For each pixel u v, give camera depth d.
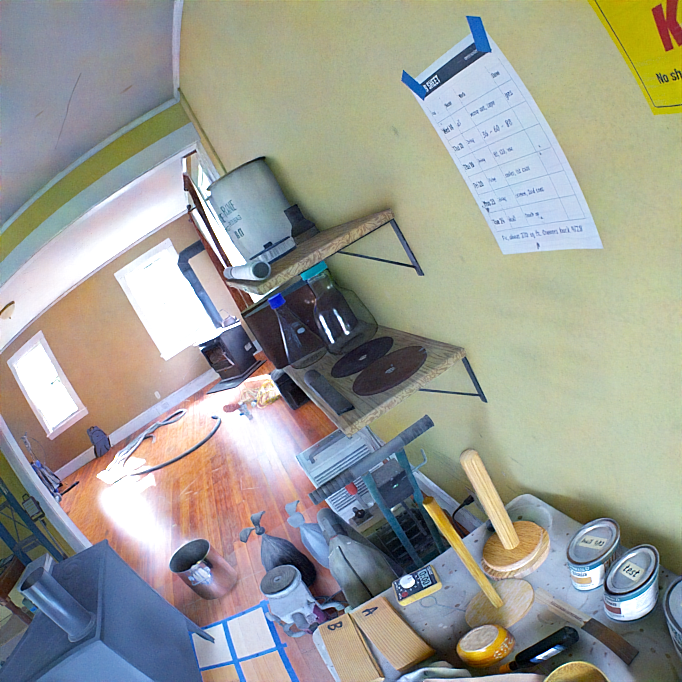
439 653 0.691
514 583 0.762
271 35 0.893
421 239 0.900
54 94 1.311
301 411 4.440
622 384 0.571
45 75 1.098
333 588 2.052
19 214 2.159
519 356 0.811
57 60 1.067
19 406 6.509
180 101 2.389
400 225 0.945
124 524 3.909
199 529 3.232
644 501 0.615
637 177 0.372
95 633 0.994
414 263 0.977
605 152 0.395
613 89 0.324
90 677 0.952
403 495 1.263
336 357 1.391
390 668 0.700
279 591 1.796
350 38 0.664
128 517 4.031
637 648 0.448
